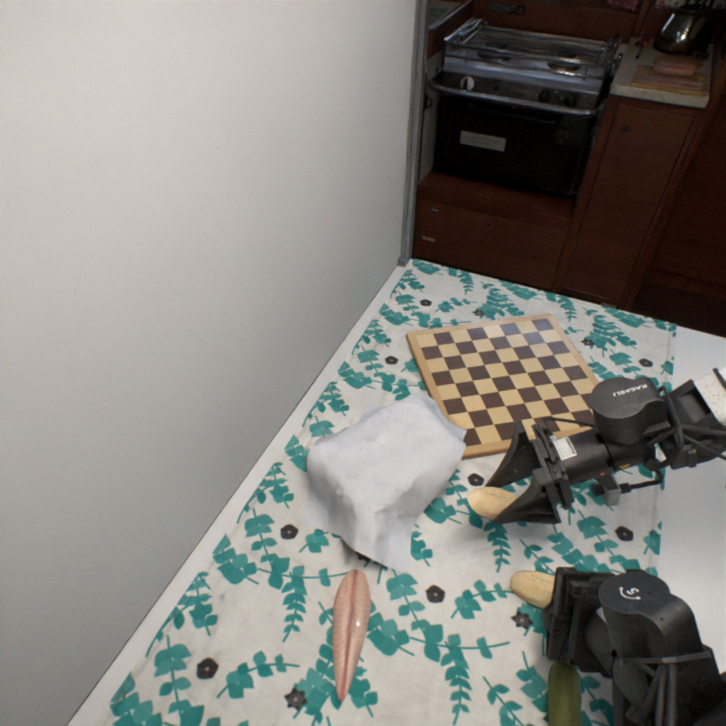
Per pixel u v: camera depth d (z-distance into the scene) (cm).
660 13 206.9
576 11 214.1
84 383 50.0
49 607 54.5
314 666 67.2
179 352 61.4
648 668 46.7
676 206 219.0
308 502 82.1
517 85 194.7
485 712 64.2
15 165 38.5
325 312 96.0
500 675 67.0
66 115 40.9
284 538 78.8
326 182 82.2
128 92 45.3
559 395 97.5
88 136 43.1
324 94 74.4
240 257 66.9
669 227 225.0
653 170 188.8
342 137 82.9
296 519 80.9
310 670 66.9
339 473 78.3
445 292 120.1
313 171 77.6
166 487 66.8
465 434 90.9
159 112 48.9
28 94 38.0
